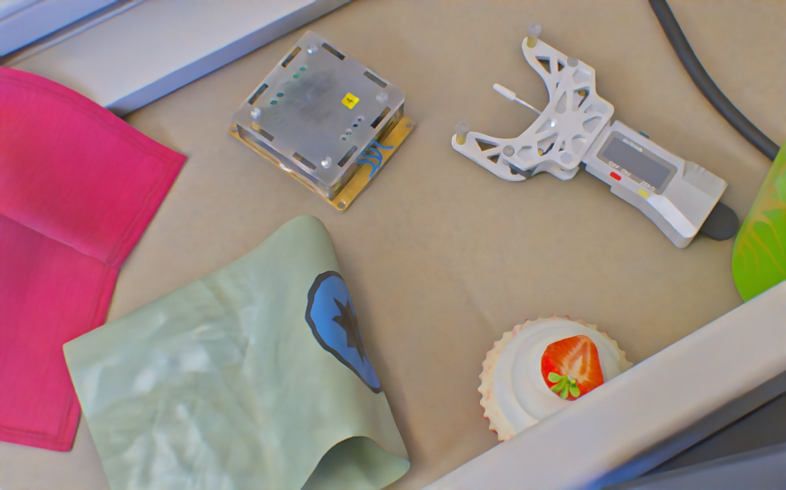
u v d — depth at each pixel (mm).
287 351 672
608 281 728
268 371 688
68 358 708
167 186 748
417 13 784
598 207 742
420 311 723
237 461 677
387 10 785
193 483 674
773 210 643
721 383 479
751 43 775
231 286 708
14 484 694
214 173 752
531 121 760
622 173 727
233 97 767
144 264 734
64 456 699
